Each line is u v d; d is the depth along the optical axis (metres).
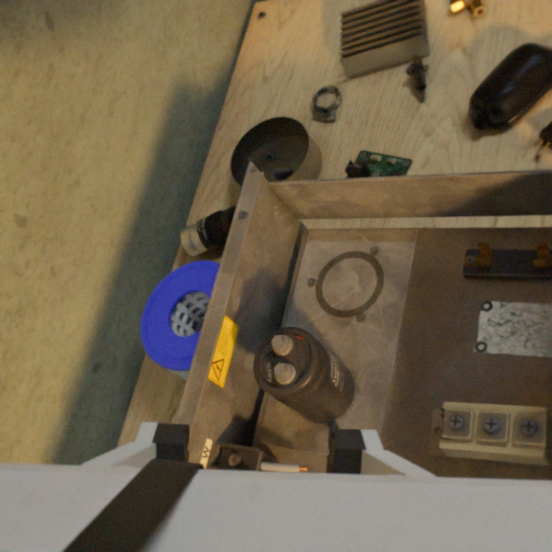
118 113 0.761
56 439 0.696
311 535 0.157
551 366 0.516
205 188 0.849
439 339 0.561
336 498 0.172
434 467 0.521
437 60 0.780
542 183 0.528
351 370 0.580
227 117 0.885
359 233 0.633
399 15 0.793
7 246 0.642
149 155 0.804
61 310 0.698
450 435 0.495
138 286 0.793
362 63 0.804
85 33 0.718
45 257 0.680
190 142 0.868
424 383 0.551
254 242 0.609
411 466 0.206
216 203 0.831
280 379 0.511
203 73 0.887
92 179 0.730
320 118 0.813
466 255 0.575
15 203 0.649
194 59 0.871
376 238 0.623
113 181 0.756
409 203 0.598
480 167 0.700
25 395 0.663
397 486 0.178
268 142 0.831
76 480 0.175
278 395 0.514
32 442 0.671
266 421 0.594
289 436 0.579
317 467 0.560
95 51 0.730
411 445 0.535
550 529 0.163
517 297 0.548
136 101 0.784
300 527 0.160
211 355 0.536
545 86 0.688
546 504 0.173
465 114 0.734
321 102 0.828
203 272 0.687
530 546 0.157
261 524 0.160
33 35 0.663
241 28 0.958
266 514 0.164
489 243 0.578
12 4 0.642
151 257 0.810
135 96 0.783
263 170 0.817
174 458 0.218
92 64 0.727
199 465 0.185
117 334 0.765
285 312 0.634
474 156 0.708
